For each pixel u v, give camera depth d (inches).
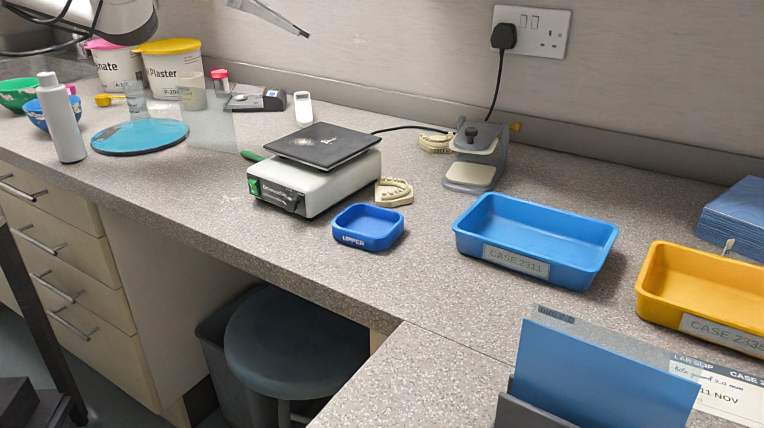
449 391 20.80
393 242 29.95
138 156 41.38
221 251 31.07
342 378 34.82
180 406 58.11
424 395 20.65
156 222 34.06
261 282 64.00
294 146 34.09
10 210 53.91
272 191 32.73
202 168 39.28
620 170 38.06
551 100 40.16
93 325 54.71
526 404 17.33
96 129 46.70
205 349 54.95
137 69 56.36
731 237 28.77
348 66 49.55
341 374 34.93
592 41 36.77
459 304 25.38
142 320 50.58
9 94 48.55
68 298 50.49
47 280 56.91
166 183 37.17
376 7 45.20
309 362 35.47
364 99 49.61
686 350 22.56
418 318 24.55
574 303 25.33
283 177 32.20
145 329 51.18
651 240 30.03
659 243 26.78
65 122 38.89
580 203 33.89
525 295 25.90
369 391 20.86
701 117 35.02
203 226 32.00
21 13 34.25
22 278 50.88
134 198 35.27
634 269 27.65
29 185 48.01
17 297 51.64
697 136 35.63
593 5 35.78
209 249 31.75
